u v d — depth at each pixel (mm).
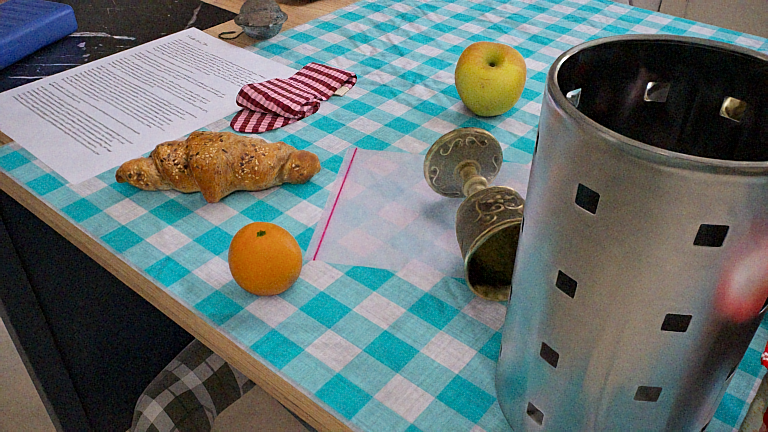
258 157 537
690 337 279
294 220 528
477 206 447
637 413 312
